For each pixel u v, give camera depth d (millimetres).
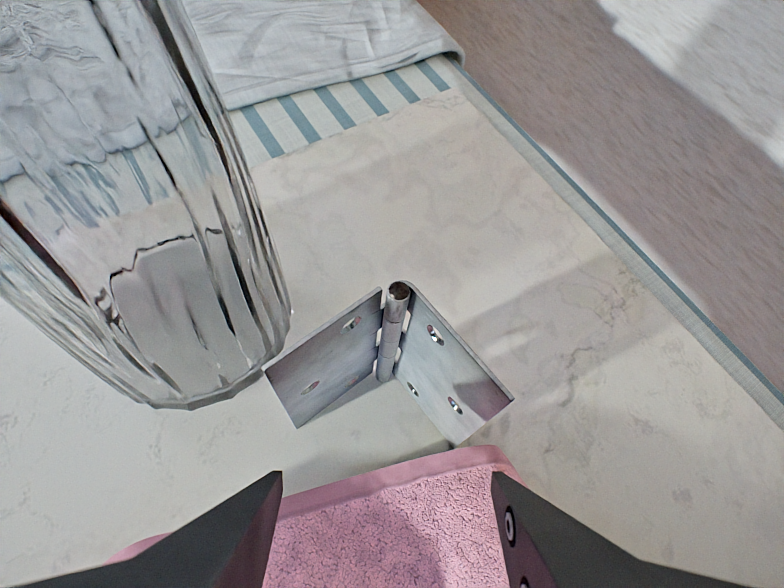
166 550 86
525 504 106
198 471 182
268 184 249
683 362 218
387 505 178
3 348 199
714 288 438
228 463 184
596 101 457
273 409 195
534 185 261
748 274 404
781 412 211
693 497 190
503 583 154
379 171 258
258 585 102
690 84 375
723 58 346
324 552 169
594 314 226
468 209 251
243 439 189
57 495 175
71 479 178
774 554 182
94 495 176
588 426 201
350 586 166
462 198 254
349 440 192
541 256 240
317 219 241
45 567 164
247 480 182
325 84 286
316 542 170
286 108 277
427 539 170
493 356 213
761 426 206
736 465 197
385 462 189
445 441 194
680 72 377
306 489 182
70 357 199
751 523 187
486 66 565
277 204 244
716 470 196
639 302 231
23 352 199
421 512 175
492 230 245
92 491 176
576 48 449
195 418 191
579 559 84
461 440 177
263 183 249
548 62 485
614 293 233
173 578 77
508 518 105
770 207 365
